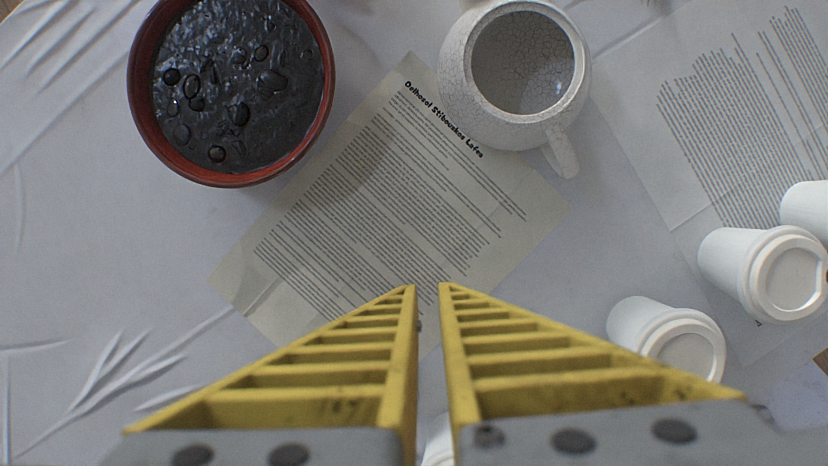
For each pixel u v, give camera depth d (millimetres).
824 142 437
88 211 472
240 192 464
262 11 395
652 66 434
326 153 456
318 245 468
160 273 478
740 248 387
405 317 106
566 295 467
